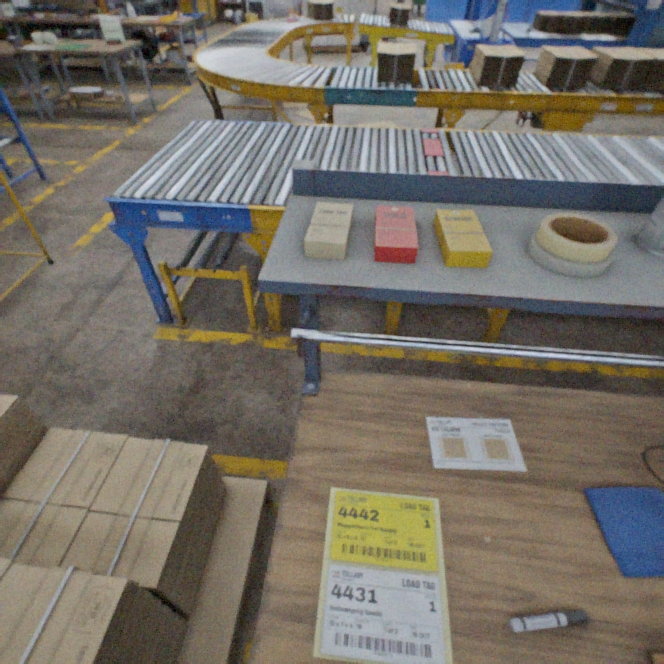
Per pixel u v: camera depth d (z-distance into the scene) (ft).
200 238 8.319
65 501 4.100
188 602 4.364
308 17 22.370
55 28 23.728
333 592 2.467
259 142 8.411
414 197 2.341
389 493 2.921
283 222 2.174
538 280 1.805
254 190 6.863
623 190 2.187
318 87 11.815
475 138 8.654
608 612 2.404
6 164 13.413
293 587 2.494
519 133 8.872
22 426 4.330
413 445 3.200
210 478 4.753
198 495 4.449
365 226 2.145
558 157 7.855
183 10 40.022
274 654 2.259
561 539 2.698
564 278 1.816
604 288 1.764
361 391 3.584
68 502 4.092
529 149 8.207
